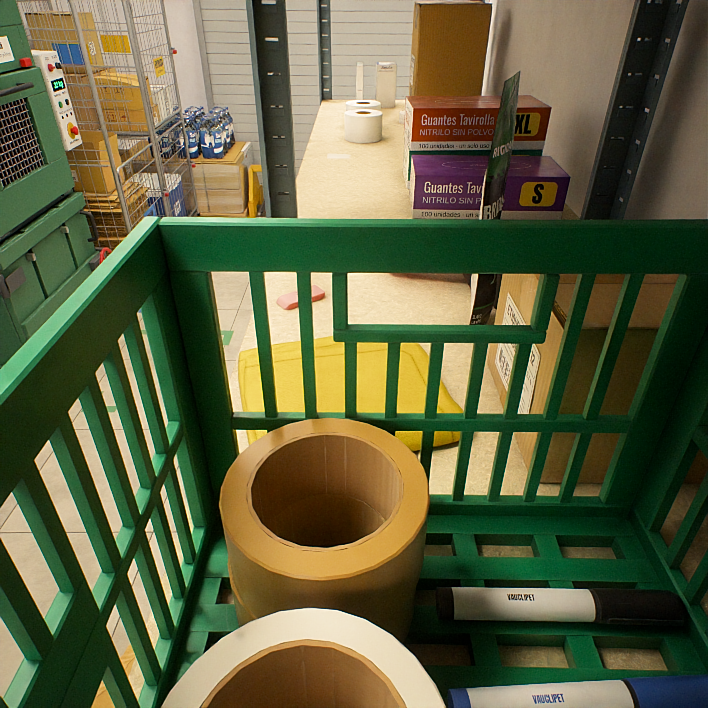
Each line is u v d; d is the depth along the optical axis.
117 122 3.666
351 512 0.337
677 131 0.717
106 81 3.631
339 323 0.293
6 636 1.842
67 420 0.188
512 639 0.313
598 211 0.804
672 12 0.660
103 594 0.218
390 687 0.195
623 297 0.286
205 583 0.335
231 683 0.199
